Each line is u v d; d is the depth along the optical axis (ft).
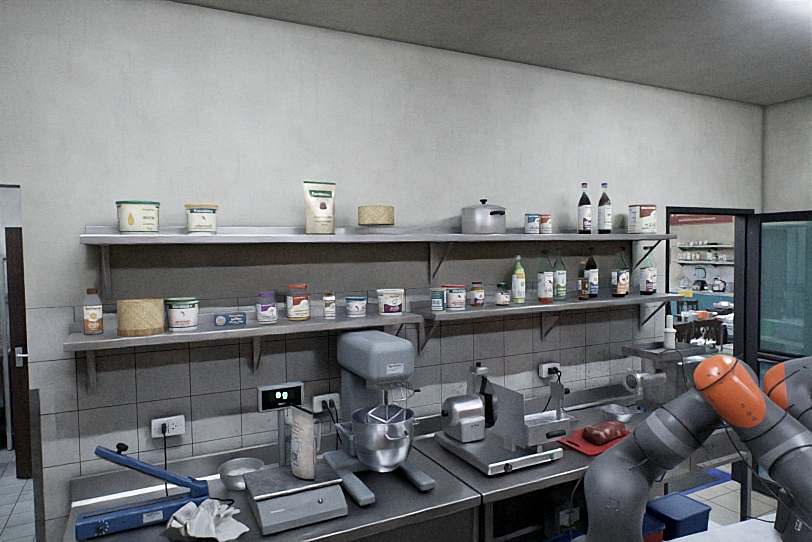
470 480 7.201
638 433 4.860
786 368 5.233
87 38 6.654
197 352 7.346
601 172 10.603
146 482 7.018
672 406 4.738
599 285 10.676
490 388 8.201
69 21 6.564
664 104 11.350
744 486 9.486
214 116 7.347
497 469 7.243
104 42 6.737
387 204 8.551
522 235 8.660
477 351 9.416
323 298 7.555
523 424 7.488
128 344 6.170
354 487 6.670
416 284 8.831
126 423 6.985
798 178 12.287
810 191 12.077
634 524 4.674
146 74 6.959
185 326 6.675
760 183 12.947
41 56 6.449
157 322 6.418
